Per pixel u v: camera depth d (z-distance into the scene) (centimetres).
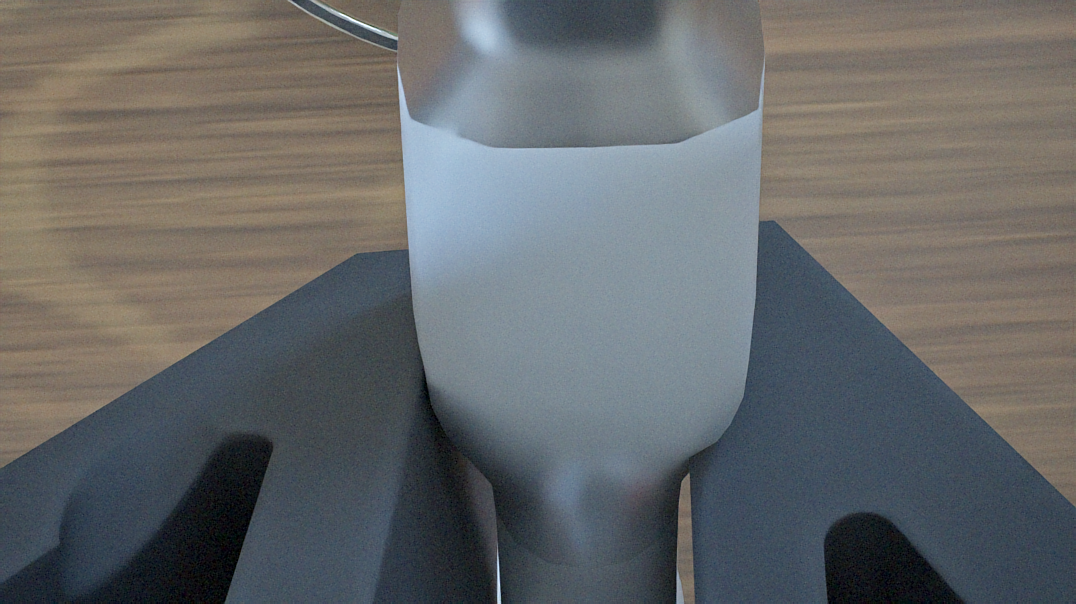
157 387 11.9
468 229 11.0
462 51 10.7
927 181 19.5
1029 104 19.4
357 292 12.6
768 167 19.5
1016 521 11.7
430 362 11.6
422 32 11.0
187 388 11.8
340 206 19.5
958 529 11.7
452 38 10.8
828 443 12.0
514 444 11.7
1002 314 19.5
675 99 10.7
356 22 18.3
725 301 11.3
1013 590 11.4
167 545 11.3
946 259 19.5
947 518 11.7
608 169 10.7
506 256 11.0
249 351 12.1
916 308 19.5
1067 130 19.4
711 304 11.3
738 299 11.3
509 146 10.7
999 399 19.6
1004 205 19.5
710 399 11.7
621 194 10.8
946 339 19.5
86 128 19.5
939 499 11.8
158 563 11.3
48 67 19.5
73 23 19.5
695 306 11.2
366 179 19.5
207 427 11.5
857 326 12.4
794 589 11.6
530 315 11.2
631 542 12.7
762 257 12.7
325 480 10.9
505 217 10.9
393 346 12.0
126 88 19.5
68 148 19.5
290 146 19.5
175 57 19.5
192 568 11.6
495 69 10.7
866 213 19.5
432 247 11.1
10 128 19.5
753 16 11.2
